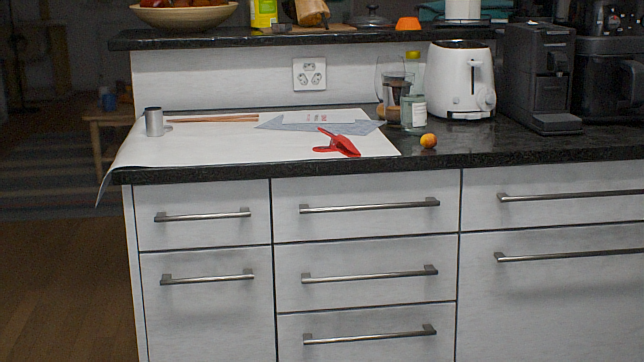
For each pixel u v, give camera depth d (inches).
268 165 58.66
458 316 65.48
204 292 61.88
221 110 79.26
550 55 65.62
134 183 57.75
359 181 60.80
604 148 61.79
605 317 67.37
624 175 63.59
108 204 162.53
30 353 101.73
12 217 155.45
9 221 153.36
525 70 67.79
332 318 64.02
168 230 59.98
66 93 292.86
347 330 64.53
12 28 257.98
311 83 79.94
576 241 64.82
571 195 61.79
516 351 67.23
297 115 75.23
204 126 71.71
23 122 248.18
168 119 75.09
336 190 60.78
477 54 70.66
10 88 284.96
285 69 79.53
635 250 64.04
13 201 165.82
